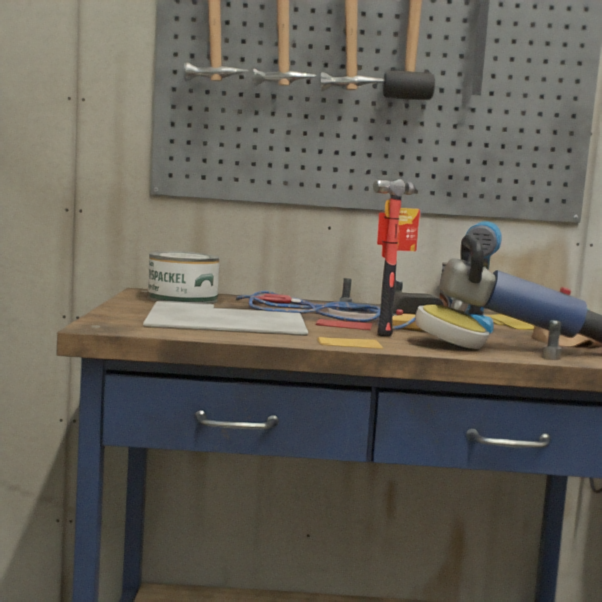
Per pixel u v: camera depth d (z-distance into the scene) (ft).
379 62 6.720
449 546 7.328
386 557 7.341
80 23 6.730
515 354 5.261
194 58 6.715
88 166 6.882
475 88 6.536
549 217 6.888
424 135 6.797
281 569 7.356
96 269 6.997
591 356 5.367
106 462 7.224
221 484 7.251
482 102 6.763
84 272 7.001
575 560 7.344
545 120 6.782
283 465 7.228
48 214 6.935
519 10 6.667
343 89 6.748
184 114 6.774
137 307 6.051
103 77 6.786
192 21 6.727
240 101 6.760
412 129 6.791
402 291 7.023
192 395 5.180
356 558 7.343
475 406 5.190
